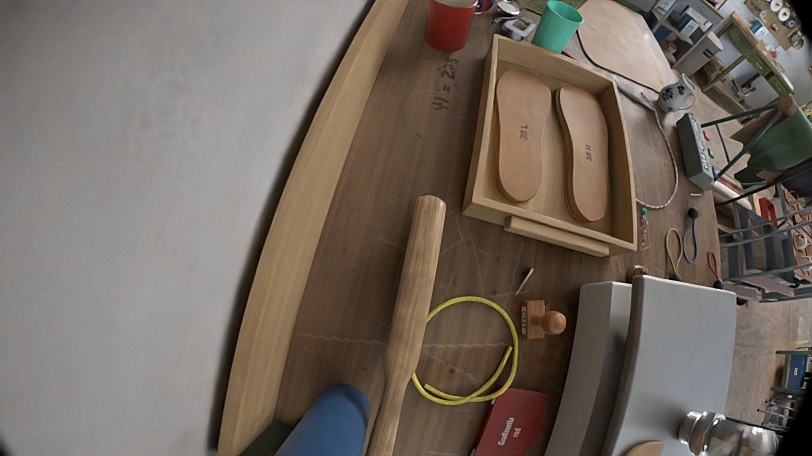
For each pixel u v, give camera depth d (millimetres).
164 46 92
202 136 142
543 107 359
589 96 365
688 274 292
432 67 404
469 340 284
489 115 315
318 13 228
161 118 107
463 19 347
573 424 207
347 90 284
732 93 1441
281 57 198
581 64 360
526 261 310
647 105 389
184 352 151
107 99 73
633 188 285
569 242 270
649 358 169
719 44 1133
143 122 96
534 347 278
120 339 96
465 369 274
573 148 332
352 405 219
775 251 560
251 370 192
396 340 229
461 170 347
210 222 169
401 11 434
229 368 216
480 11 438
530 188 319
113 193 88
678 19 1326
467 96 385
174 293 140
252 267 241
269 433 222
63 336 61
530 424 235
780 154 499
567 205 323
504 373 271
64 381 57
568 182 328
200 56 118
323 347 284
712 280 285
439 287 303
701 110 1546
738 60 1056
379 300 300
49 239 57
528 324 271
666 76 436
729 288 838
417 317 235
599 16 487
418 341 229
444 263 312
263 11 153
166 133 113
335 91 267
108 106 75
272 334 229
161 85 100
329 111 259
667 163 355
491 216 304
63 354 60
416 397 265
